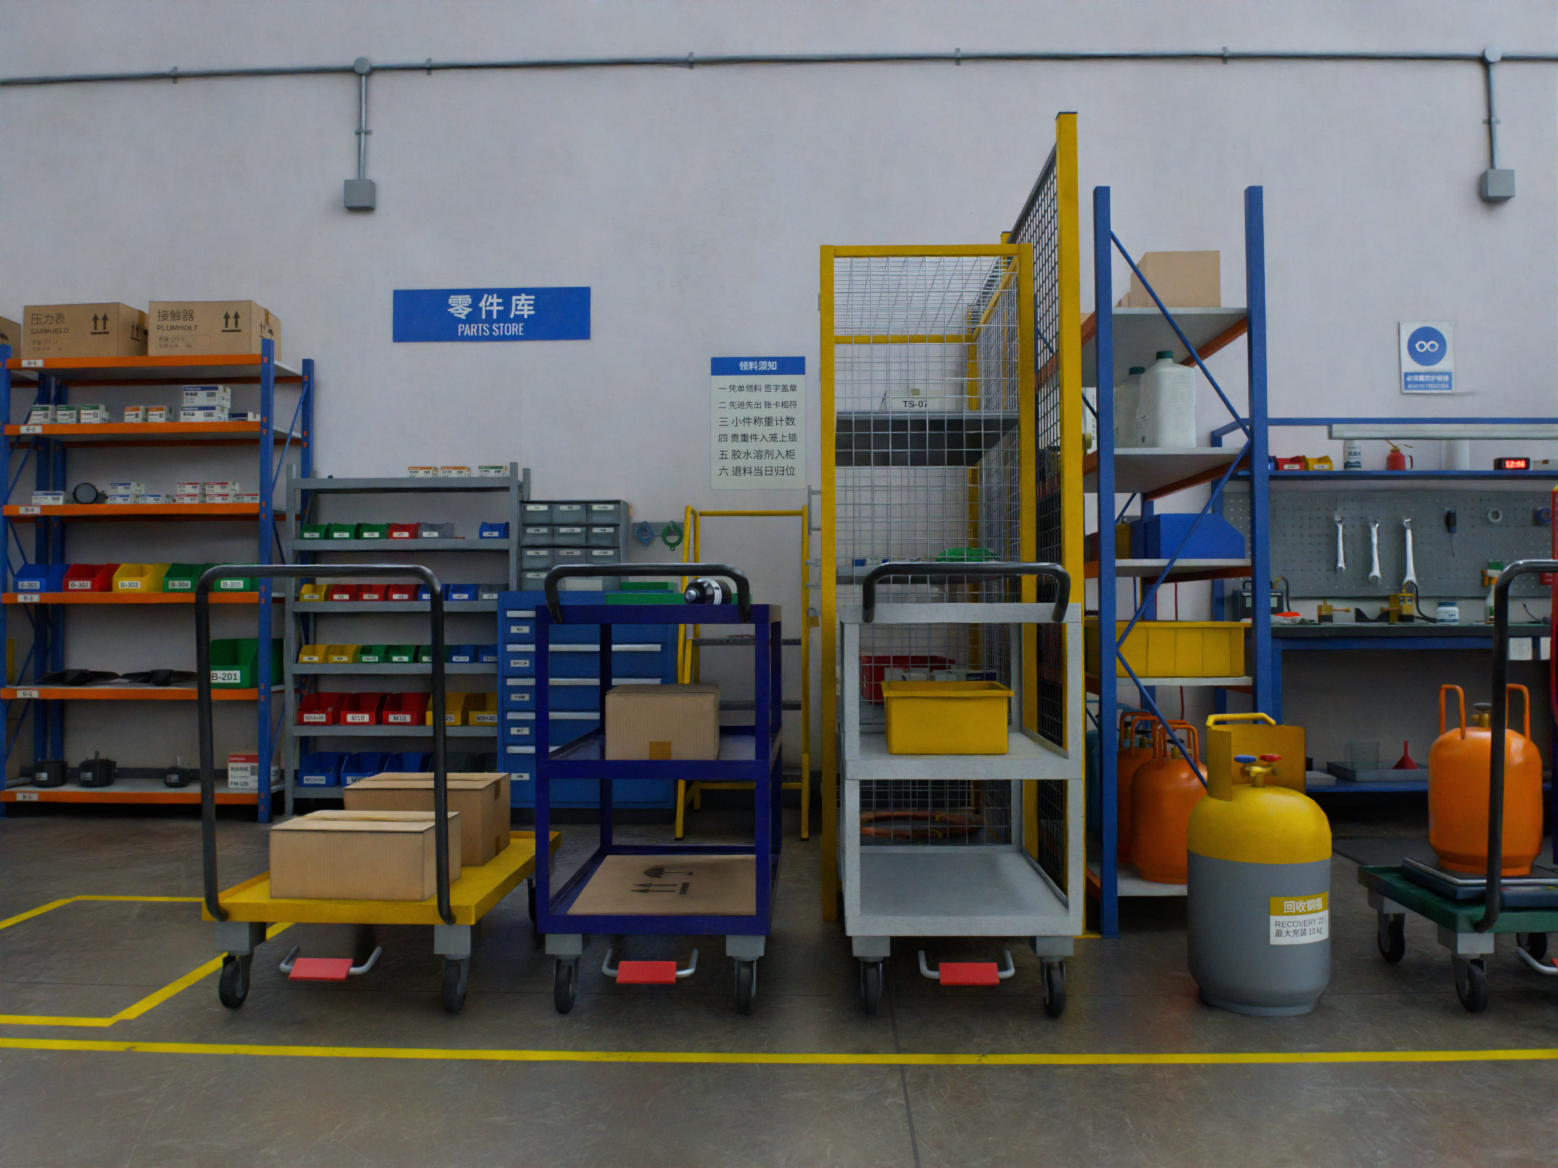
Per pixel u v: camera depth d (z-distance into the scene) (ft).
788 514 17.689
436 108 18.440
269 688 16.773
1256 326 10.819
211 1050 7.938
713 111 18.319
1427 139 18.009
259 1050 7.951
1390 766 17.253
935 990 9.275
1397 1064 7.619
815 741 18.048
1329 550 17.781
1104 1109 7.006
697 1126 6.811
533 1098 7.203
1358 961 9.897
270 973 9.679
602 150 18.352
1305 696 17.863
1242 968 8.591
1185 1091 7.254
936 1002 8.988
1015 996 9.113
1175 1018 8.574
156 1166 6.237
